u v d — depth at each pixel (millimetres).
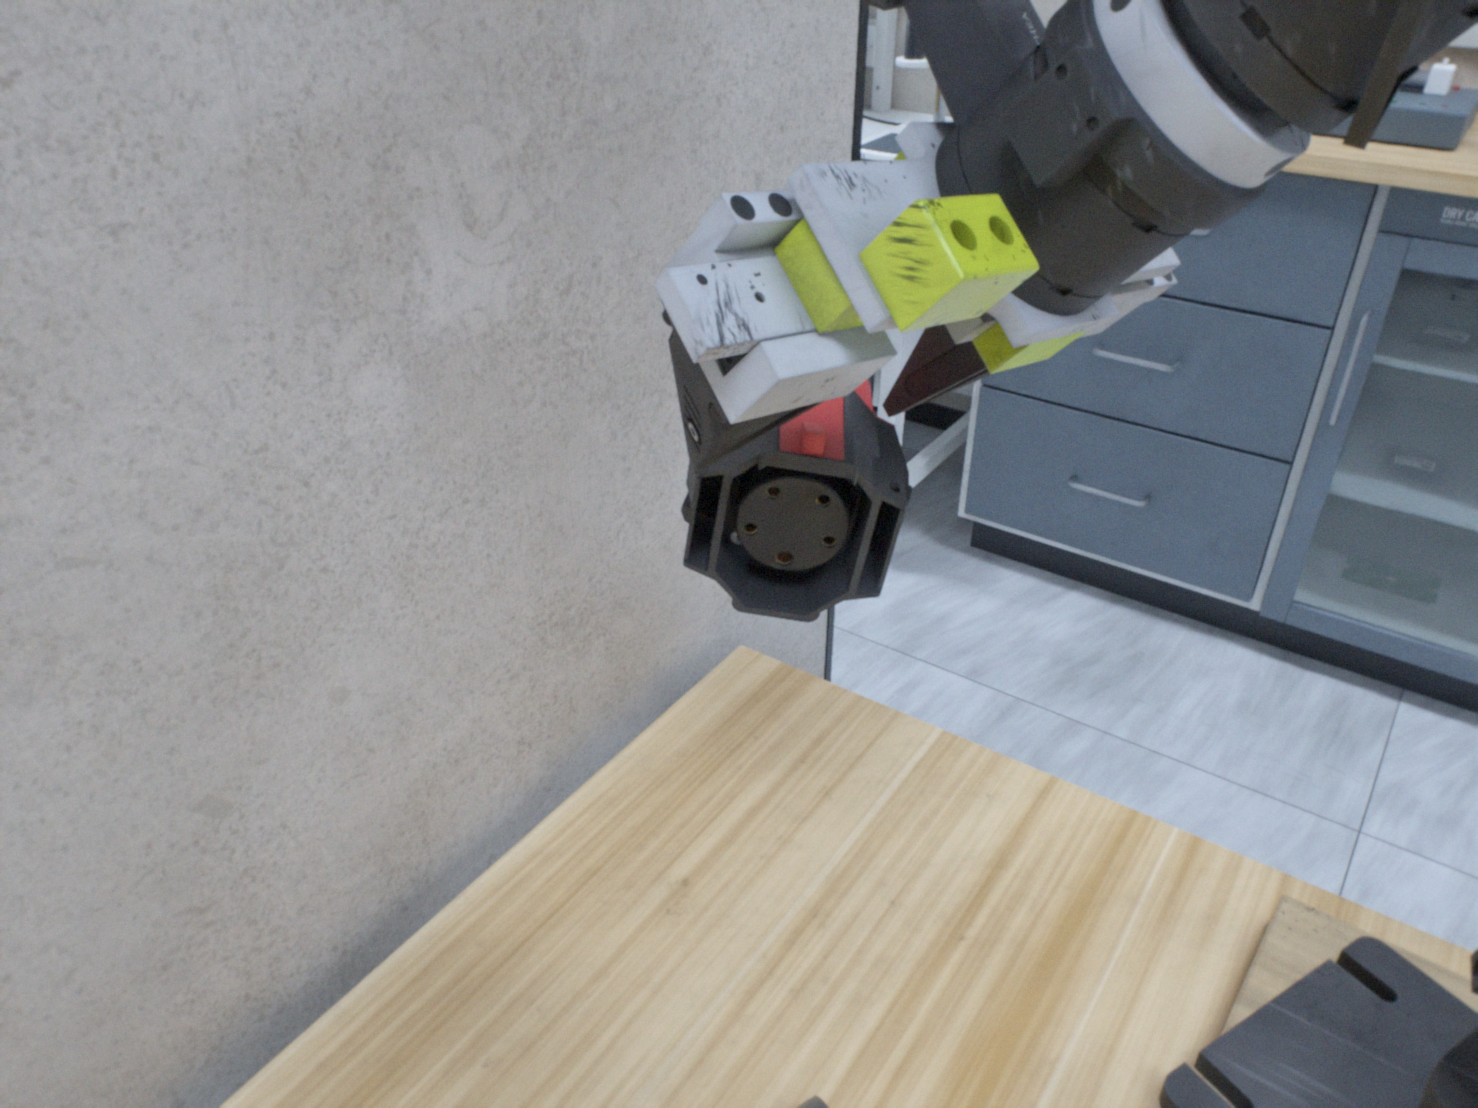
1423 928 1595
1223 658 2111
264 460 377
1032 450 2179
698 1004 468
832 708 624
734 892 517
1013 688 2040
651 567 595
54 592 331
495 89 408
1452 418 2145
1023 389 2131
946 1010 465
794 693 635
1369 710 1987
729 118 529
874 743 601
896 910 508
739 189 554
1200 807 1792
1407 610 2054
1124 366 1997
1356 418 2146
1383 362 1792
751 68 531
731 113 529
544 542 514
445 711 494
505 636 512
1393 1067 413
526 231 443
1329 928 477
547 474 500
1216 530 2038
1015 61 262
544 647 539
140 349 330
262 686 406
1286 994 439
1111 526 2156
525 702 540
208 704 389
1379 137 1709
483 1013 465
